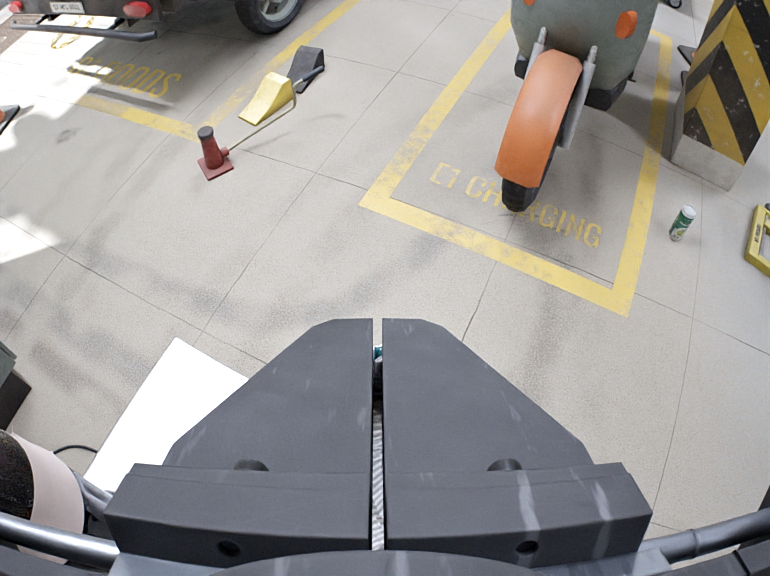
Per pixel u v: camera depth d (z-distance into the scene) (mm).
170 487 63
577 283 1476
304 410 96
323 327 133
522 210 1498
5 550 52
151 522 57
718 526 66
